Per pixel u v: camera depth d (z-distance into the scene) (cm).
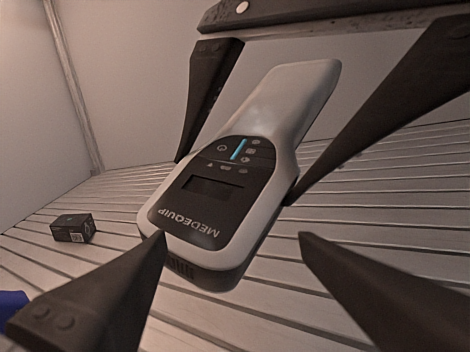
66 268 37.3
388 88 8.6
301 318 18.3
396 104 8.5
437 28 7.6
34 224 65.1
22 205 74.1
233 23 12.4
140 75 75.9
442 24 7.5
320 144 49.4
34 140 80.3
